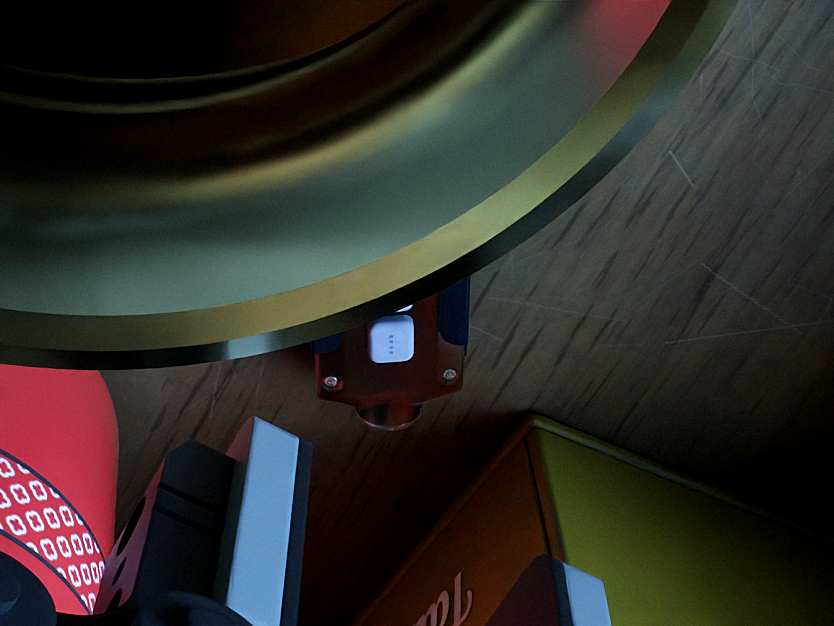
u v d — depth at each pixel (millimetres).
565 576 176
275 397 298
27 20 202
